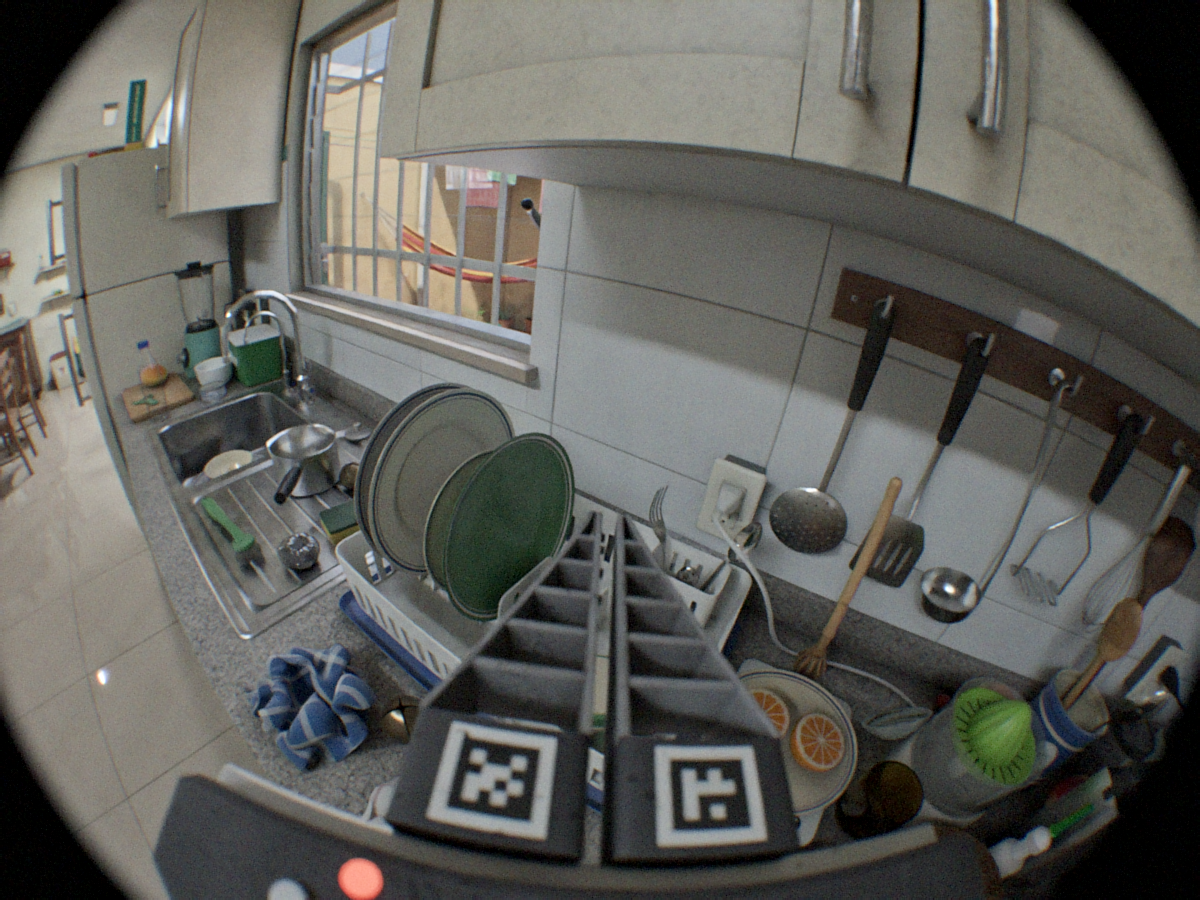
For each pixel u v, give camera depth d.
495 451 0.458
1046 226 0.120
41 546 1.189
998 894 0.171
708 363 0.570
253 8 0.622
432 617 0.546
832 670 0.544
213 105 0.708
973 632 0.467
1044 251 0.143
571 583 0.117
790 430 0.541
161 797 0.666
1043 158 0.108
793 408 0.529
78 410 2.394
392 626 0.485
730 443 0.593
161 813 0.623
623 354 0.633
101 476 1.801
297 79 0.847
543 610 0.106
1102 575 0.315
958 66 0.113
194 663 1.118
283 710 0.357
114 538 1.455
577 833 0.052
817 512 0.510
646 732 0.090
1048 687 0.336
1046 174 0.110
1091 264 0.117
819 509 0.507
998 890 0.175
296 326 0.968
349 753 0.374
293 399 1.089
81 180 0.625
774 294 0.491
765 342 0.519
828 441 0.517
